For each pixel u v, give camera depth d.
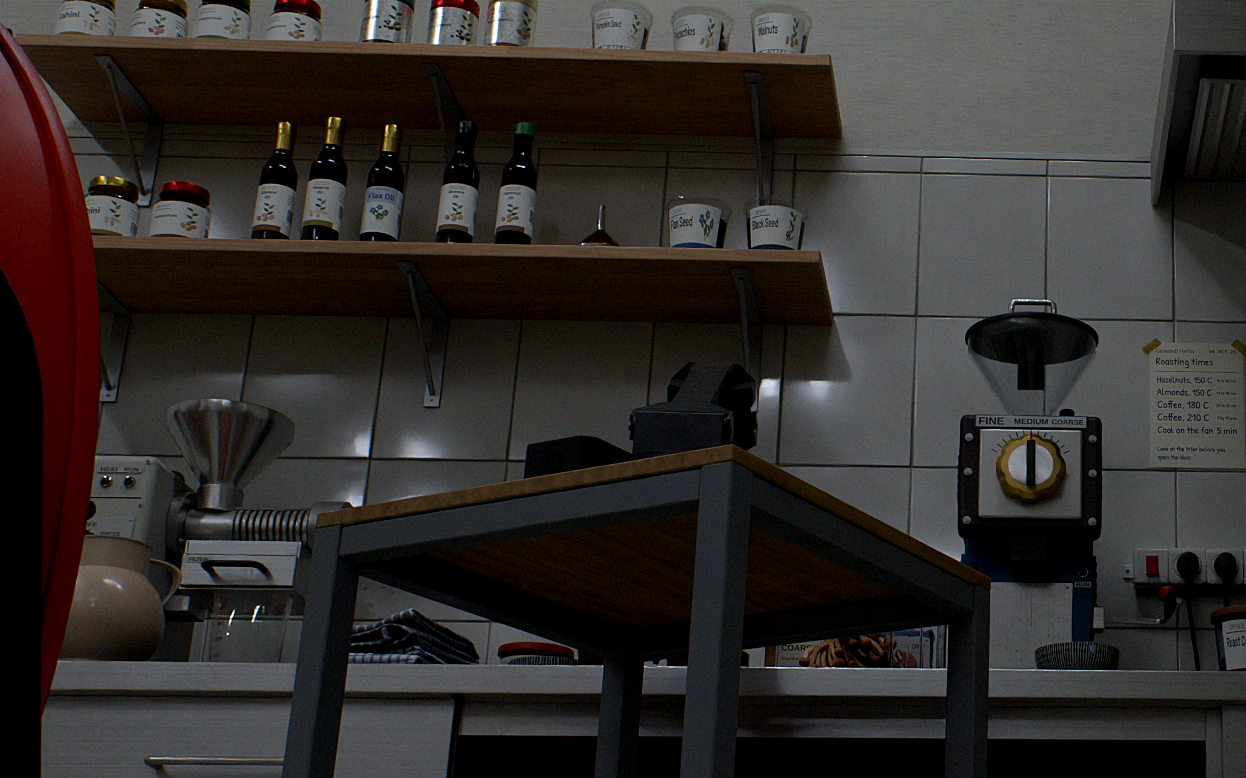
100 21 3.208
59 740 2.453
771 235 3.135
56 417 0.749
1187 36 2.972
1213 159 3.348
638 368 3.284
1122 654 3.174
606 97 3.304
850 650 2.607
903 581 2.085
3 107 0.807
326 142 3.152
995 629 2.875
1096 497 2.874
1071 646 2.577
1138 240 3.411
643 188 3.390
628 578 2.183
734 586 1.809
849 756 2.841
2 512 0.694
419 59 3.191
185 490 2.915
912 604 2.237
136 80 3.246
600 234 3.135
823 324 3.321
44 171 0.801
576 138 3.413
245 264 3.096
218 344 3.257
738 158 3.418
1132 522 3.246
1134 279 3.387
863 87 3.476
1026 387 3.132
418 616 2.551
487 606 2.174
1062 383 3.318
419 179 3.372
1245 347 3.358
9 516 0.695
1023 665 2.860
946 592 2.153
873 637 2.656
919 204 3.411
